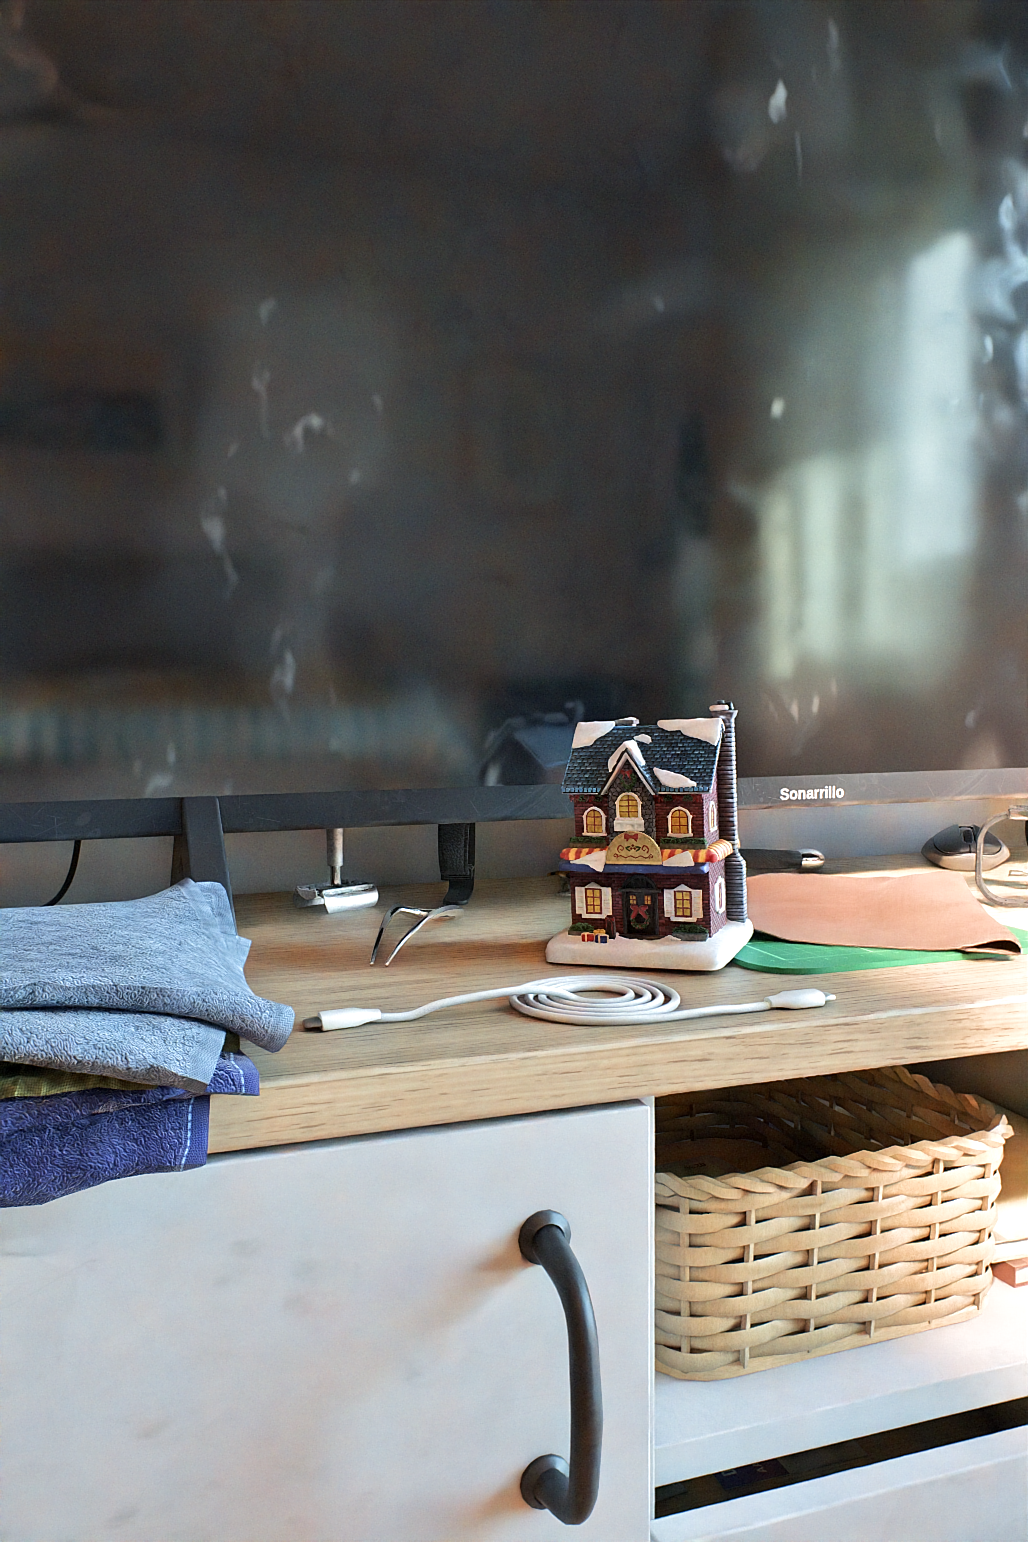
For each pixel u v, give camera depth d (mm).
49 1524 411
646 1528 488
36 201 582
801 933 654
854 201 729
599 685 693
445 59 643
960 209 754
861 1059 508
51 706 598
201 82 604
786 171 713
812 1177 574
